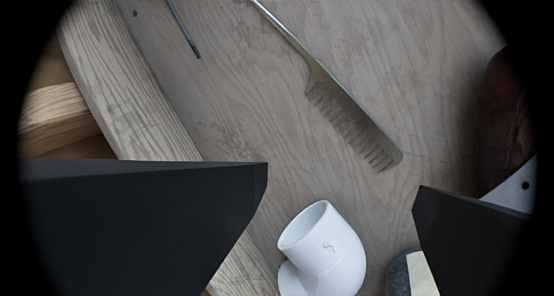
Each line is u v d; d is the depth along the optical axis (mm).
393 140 205
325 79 203
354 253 207
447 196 54
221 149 278
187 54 246
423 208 66
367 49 184
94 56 209
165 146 252
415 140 197
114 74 224
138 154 221
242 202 64
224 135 269
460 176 193
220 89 248
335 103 211
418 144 198
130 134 221
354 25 181
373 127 204
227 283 256
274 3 196
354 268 205
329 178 242
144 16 246
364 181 229
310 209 259
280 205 279
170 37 245
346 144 222
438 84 174
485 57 153
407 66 178
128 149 214
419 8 159
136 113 234
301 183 256
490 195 138
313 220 263
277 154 253
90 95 199
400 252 244
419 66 175
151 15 243
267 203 285
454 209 50
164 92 277
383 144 206
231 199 58
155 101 260
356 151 221
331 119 216
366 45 184
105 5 235
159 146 245
